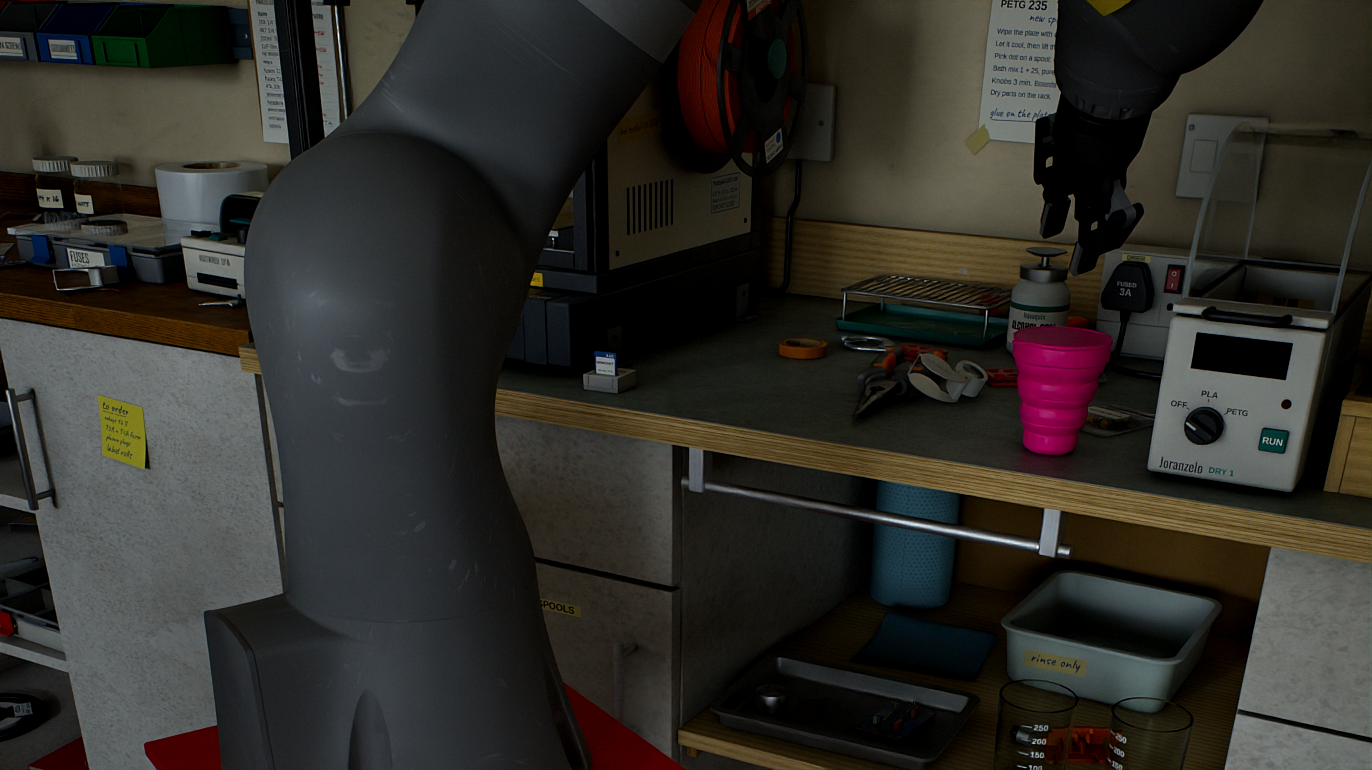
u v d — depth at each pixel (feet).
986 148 5.649
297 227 2.750
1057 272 5.072
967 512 6.213
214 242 5.798
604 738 3.814
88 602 6.526
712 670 5.200
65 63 6.940
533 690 3.376
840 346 5.327
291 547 3.178
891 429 4.355
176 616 6.279
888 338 5.460
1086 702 5.312
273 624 3.179
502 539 3.181
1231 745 4.107
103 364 5.853
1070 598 5.871
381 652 3.173
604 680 5.093
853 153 5.900
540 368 4.951
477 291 2.855
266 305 2.811
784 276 6.129
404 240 2.748
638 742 3.797
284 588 5.906
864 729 5.038
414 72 2.902
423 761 3.246
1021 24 5.400
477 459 3.011
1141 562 5.944
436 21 2.798
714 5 4.765
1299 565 3.816
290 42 4.941
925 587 6.021
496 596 3.222
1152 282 5.096
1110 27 3.495
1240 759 4.111
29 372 6.082
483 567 3.163
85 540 6.358
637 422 4.513
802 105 5.218
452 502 3.020
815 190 6.038
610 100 2.834
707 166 5.143
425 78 2.895
